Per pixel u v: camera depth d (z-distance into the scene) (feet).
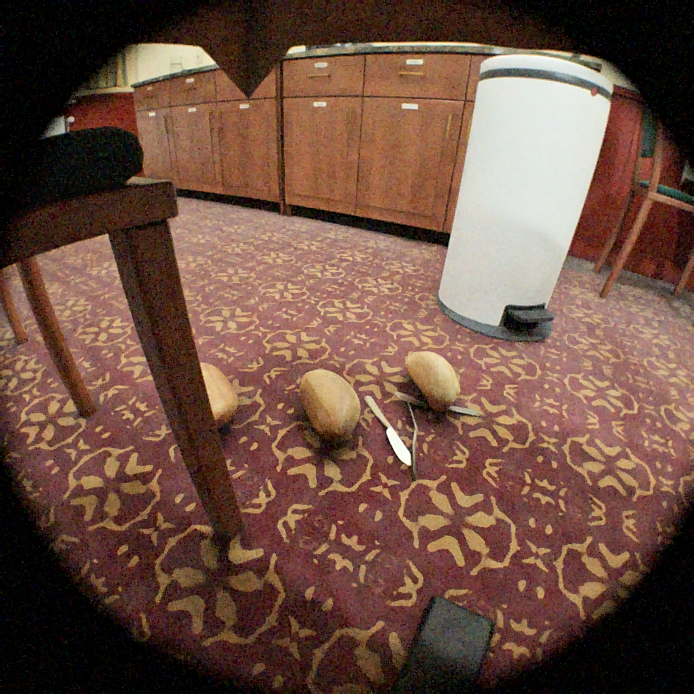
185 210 6.819
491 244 2.777
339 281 3.924
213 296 3.376
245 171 6.529
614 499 1.622
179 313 0.809
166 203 0.658
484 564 1.348
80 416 1.867
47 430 1.741
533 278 2.818
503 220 2.637
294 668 0.987
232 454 1.768
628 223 5.052
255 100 5.687
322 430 1.738
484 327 3.095
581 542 1.423
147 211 0.627
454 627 1.061
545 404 2.276
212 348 2.595
